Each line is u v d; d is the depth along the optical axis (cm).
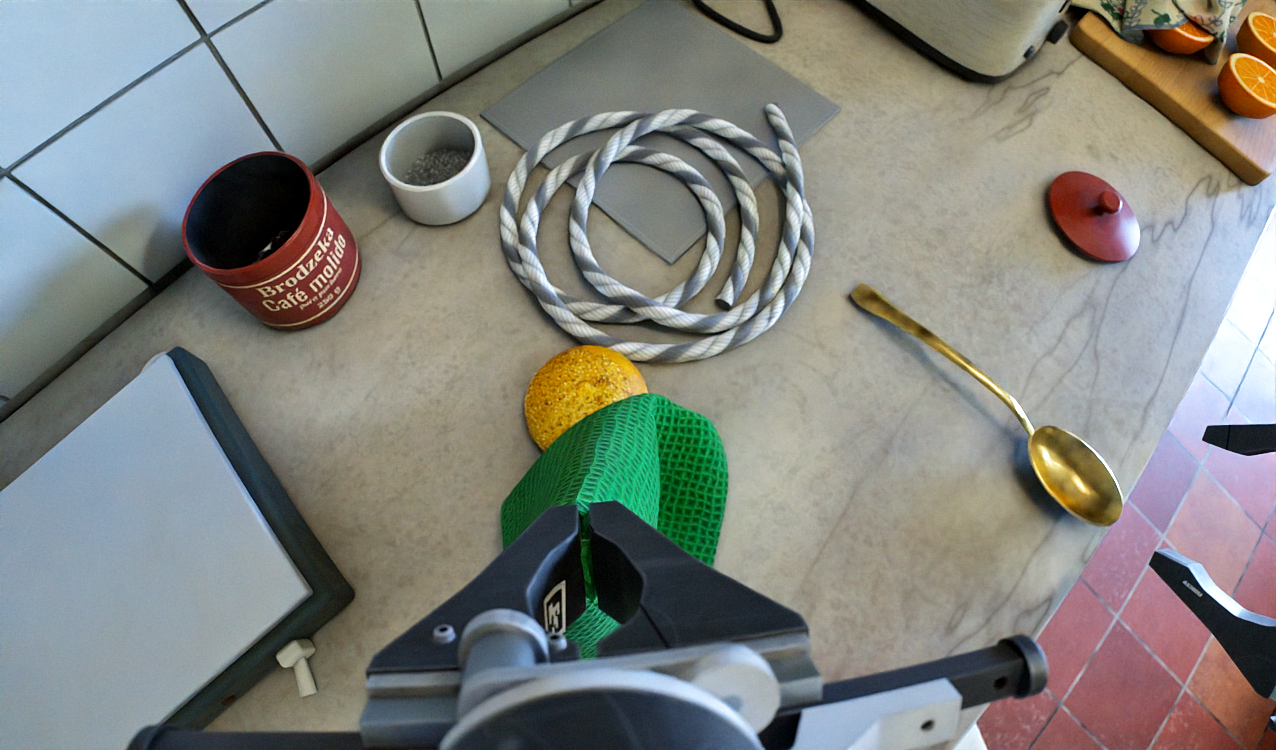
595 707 7.8
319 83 39.7
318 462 36.8
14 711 25.5
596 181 43.8
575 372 36.2
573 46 50.6
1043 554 36.9
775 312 40.9
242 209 37.7
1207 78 53.2
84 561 28.8
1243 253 47.5
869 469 38.6
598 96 48.2
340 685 32.1
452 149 45.1
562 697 8.0
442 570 35.0
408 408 38.4
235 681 28.3
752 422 39.3
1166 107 52.5
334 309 39.8
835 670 34.0
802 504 37.6
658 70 49.6
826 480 38.2
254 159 35.2
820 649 34.4
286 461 36.7
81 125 29.0
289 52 36.2
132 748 9.0
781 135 45.9
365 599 34.0
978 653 11.3
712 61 50.3
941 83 51.8
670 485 36.9
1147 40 54.5
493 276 42.1
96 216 33.2
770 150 45.7
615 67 49.5
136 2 26.9
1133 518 129.0
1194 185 50.1
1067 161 49.5
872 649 34.5
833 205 45.8
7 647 26.7
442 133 43.4
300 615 29.7
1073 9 58.4
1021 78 53.1
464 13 44.4
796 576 36.0
